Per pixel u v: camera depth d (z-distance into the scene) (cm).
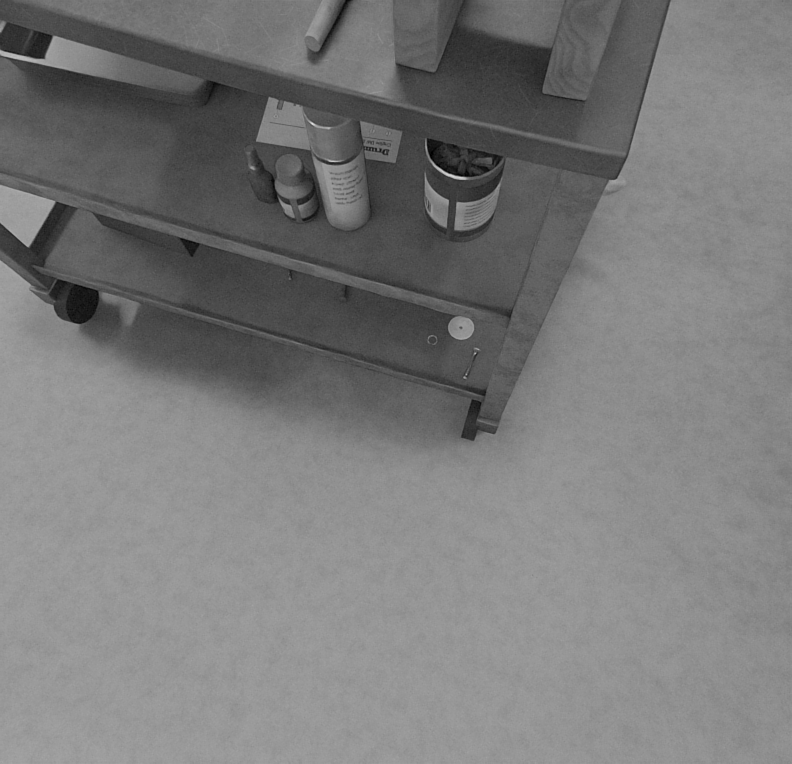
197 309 121.1
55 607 119.0
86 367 135.3
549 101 49.6
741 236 142.7
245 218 90.0
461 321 118.4
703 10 164.5
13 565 121.8
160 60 54.3
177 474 126.9
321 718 111.6
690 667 113.3
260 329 119.4
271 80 52.0
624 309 137.3
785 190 146.3
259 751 110.3
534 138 48.8
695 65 158.9
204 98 95.2
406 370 116.0
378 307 120.6
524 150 50.1
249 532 122.7
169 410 131.6
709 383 131.1
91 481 126.8
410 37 48.3
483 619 116.4
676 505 122.8
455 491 124.5
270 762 109.7
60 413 131.9
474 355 115.6
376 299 121.2
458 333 117.5
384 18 52.8
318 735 110.8
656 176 148.6
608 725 110.5
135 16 53.2
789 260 140.3
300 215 87.5
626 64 50.6
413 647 115.0
